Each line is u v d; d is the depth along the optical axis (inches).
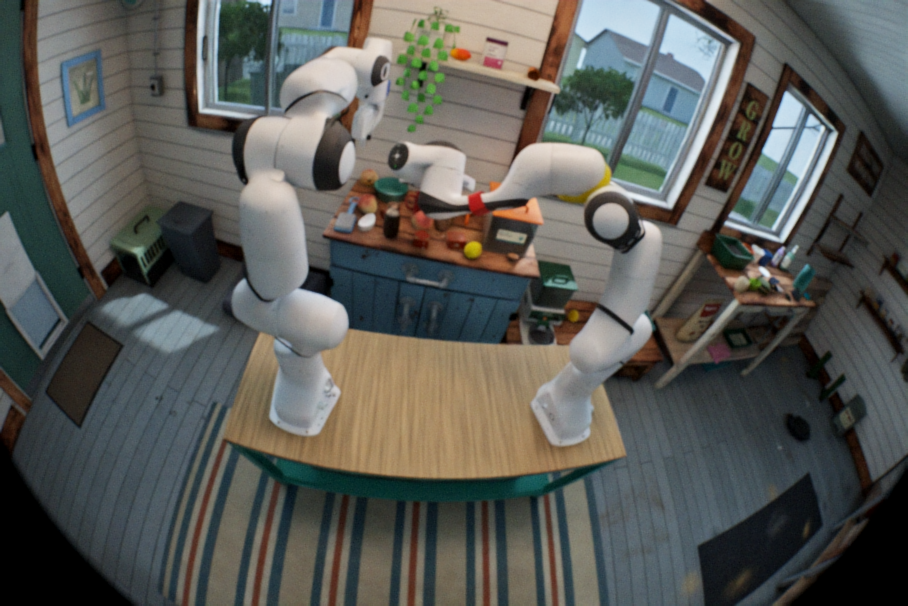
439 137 55.64
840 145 48.01
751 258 54.94
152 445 28.33
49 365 22.94
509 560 30.50
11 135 15.32
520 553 31.73
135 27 40.79
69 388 23.74
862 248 59.35
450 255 47.48
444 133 55.24
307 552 25.60
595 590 23.76
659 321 73.86
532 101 51.04
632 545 31.27
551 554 31.42
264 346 31.58
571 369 29.71
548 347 41.42
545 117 53.07
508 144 55.88
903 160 38.02
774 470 38.01
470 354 38.34
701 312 63.83
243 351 53.42
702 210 61.17
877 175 49.14
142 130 54.14
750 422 53.87
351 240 45.25
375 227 49.07
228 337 54.61
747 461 43.23
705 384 66.84
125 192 54.15
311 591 19.51
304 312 21.23
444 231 52.16
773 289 51.20
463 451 27.24
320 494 35.34
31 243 23.15
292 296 21.90
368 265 48.22
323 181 18.17
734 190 57.39
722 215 60.78
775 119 47.67
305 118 18.31
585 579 26.19
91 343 35.12
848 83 38.76
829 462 30.89
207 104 54.03
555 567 29.03
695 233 64.45
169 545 14.50
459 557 30.51
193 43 44.44
